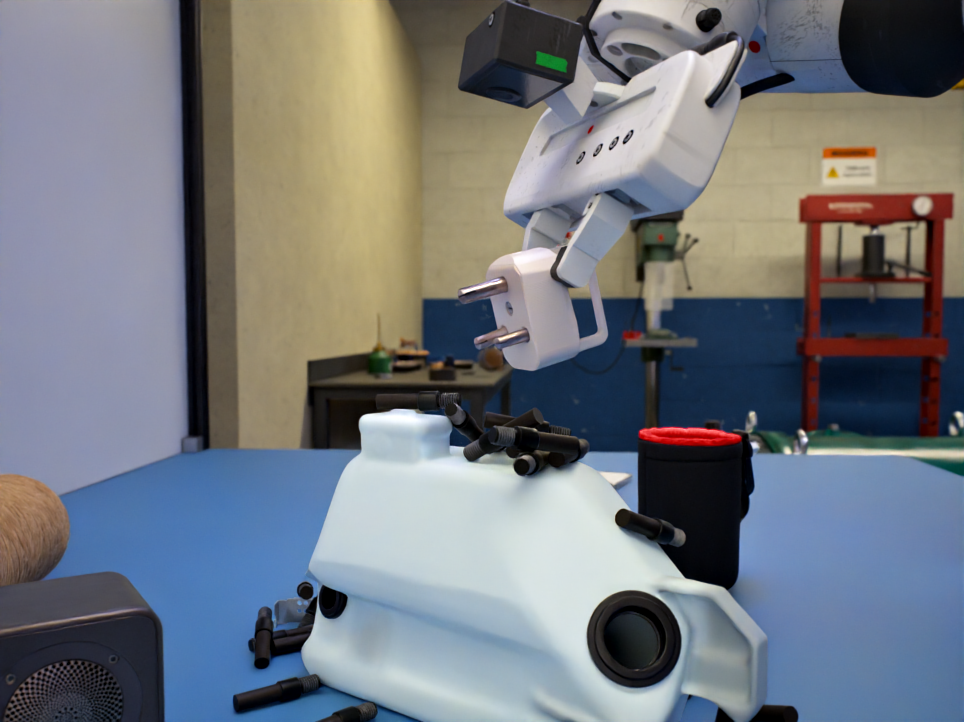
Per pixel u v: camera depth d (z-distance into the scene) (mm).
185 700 542
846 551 900
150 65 1463
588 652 438
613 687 431
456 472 499
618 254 5015
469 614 474
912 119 4834
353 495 540
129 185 1390
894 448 2132
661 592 450
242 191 2236
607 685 432
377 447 536
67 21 1207
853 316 4924
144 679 427
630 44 503
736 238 4953
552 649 443
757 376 4989
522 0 491
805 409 4551
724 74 414
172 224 1552
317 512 1087
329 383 2806
